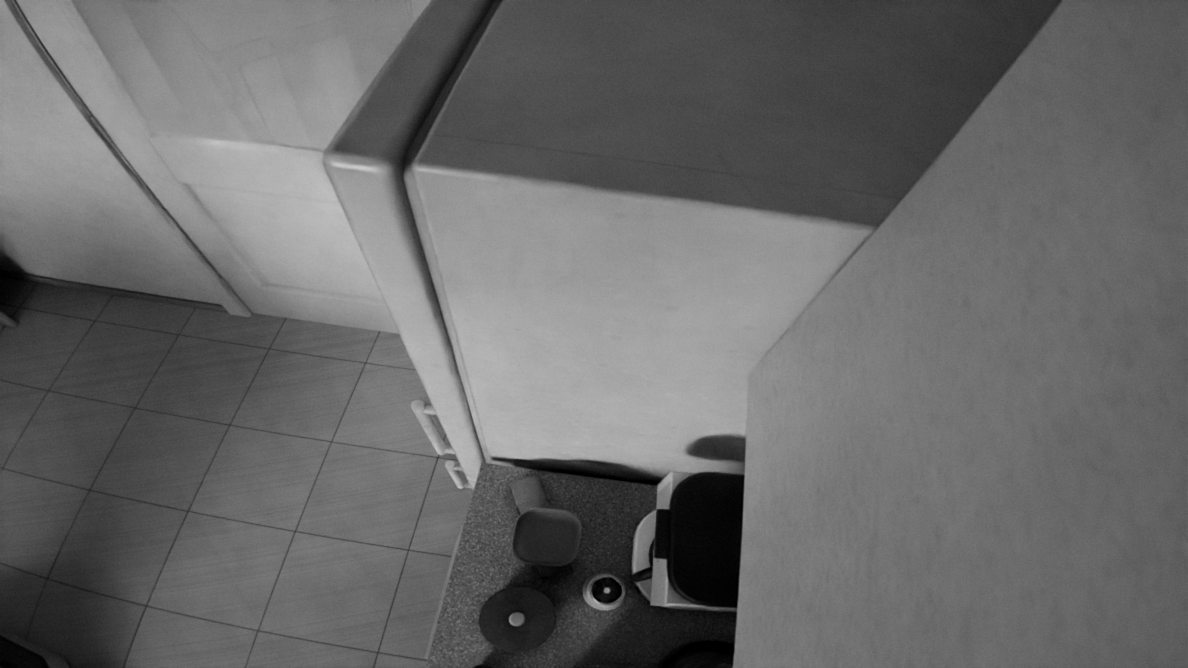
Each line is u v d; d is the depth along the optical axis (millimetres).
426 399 2100
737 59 524
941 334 285
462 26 525
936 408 275
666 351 632
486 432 993
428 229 482
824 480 378
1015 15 643
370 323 2179
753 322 555
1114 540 162
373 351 2189
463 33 521
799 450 432
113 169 1470
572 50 509
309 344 2181
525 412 873
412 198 463
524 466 1184
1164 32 176
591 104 468
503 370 734
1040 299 221
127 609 1596
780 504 444
